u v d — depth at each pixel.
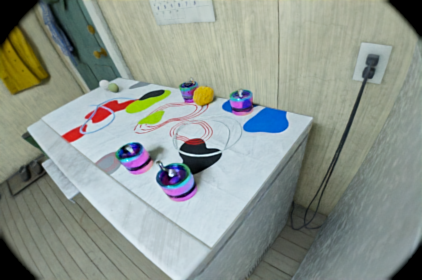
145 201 0.402
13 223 1.360
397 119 0.330
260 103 0.787
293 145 0.458
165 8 0.706
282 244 1.020
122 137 0.593
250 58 0.669
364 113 0.567
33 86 1.734
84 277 1.007
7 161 1.761
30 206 1.484
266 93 0.736
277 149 0.456
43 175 1.766
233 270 0.530
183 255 0.310
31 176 1.774
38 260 1.102
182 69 0.913
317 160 0.824
